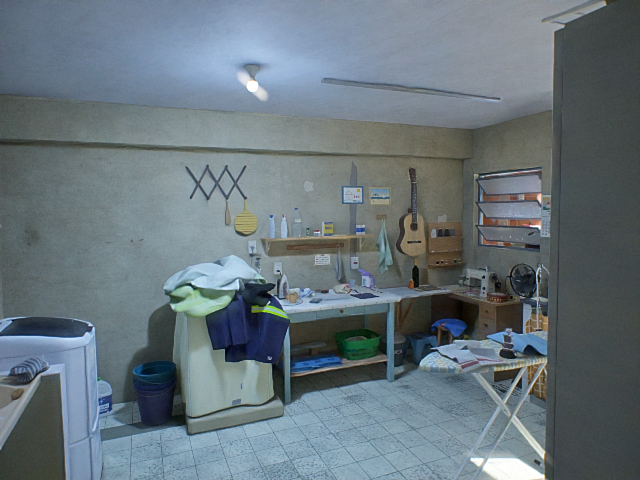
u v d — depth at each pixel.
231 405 3.359
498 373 4.098
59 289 3.535
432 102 3.608
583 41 0.535
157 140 3.607
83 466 2.361
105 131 3.451
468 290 4.692
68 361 2.285
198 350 3.206
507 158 4.438
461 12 1.952
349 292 4.236
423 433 3.183
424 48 2.384
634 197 0.487
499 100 3.478
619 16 0.494
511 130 4.377
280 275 4.262
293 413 3.526
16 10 1.873
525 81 3.040
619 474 0.515
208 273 3.392
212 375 3.271
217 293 3.233
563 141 0.566
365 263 4.625
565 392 0.577
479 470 2.293
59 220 3.506
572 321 0.564
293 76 2.849
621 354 0.507
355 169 4.510
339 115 4.047
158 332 3.851
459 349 2.302
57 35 2.139
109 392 3.529
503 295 4.080
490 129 4.638
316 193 4.358
